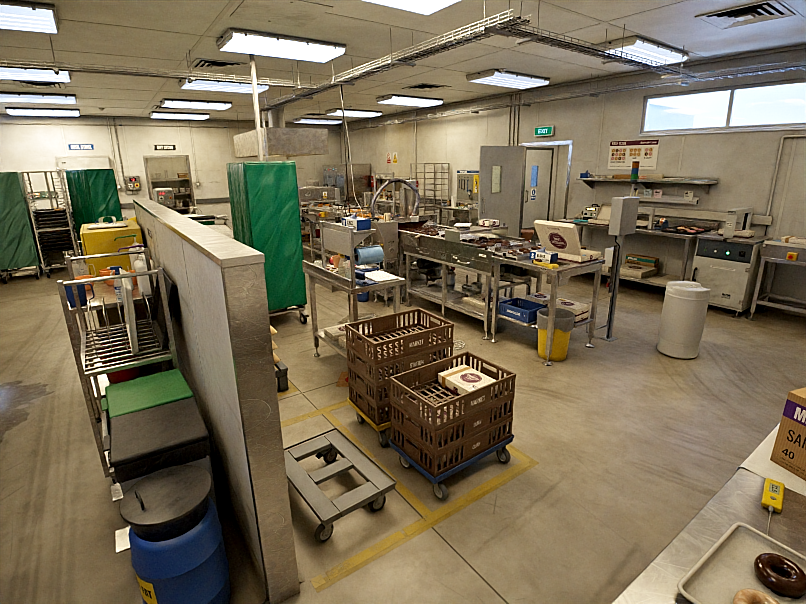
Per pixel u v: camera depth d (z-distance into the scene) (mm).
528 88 7403
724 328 4635
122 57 4857
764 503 1031
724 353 4019
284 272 4689
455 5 3517
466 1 3431
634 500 2269
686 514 2162
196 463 1812
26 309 5590
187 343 2495
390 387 2450
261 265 1403
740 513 1022
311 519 2185
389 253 5386
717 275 5008
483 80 6236
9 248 6864
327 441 2557
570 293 5995
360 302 5719
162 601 1519
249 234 4410
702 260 5115
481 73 6053
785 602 797
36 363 3985
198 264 1722
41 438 2845
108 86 6476
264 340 1465
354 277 3196
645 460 2579
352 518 2190
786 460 1159
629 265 6170
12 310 5555
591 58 5291
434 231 5451
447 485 2414
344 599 1766
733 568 875
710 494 2290
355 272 3486
